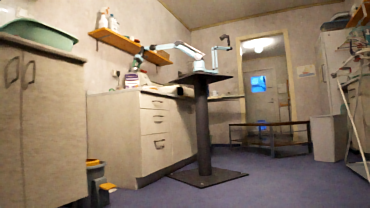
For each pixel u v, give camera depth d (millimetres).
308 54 3540
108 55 2185
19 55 850
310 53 3527
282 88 6460
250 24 3974
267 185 1547
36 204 863
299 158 2459
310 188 1386
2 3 1231
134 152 1633
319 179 1564
